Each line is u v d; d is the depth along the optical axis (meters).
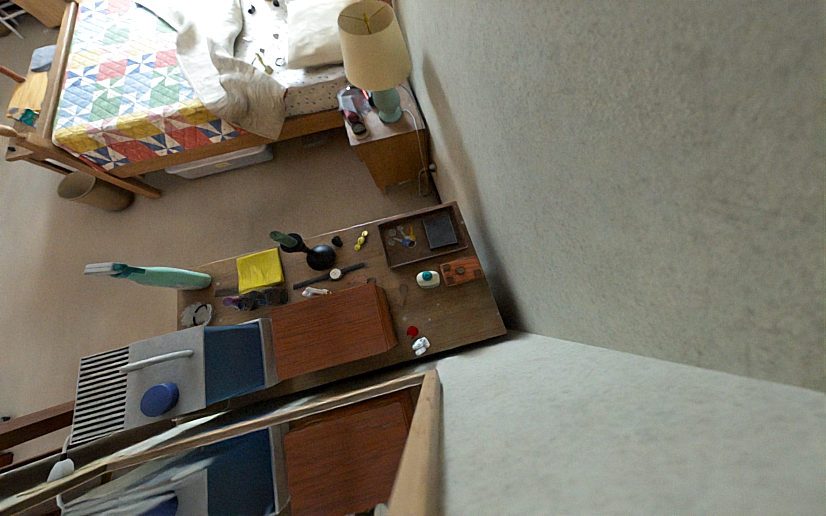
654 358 0.320
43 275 1.849
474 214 0.990
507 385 0.368
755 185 0.180
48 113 1.496
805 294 0.172
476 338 0.742
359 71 1.026
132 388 0.504
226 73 1.504
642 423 0.199
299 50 1.454
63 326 1.726
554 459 0.186
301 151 2.097
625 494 0.142
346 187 1.972
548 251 0.503
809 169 0.154
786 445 0.145
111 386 0.529
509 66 0.437
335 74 1.522
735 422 0.173
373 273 0.815
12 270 1.872
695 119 0.202
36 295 1.803
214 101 1.468
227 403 0.716
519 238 0.626
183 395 0.496
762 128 0.168
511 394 0.331
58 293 1.801
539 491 0.160
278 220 1.908
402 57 1.033
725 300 0.221
